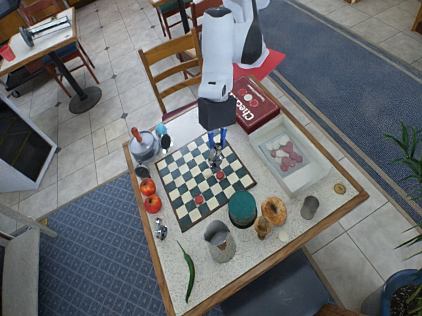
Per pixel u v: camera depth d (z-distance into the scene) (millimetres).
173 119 1123
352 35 2431
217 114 618
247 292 896
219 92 535
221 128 692
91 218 1787
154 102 2421
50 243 1732
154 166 984
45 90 2994
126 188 1882
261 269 691
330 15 2715
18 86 3209
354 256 1315
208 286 693
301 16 2817
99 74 2948
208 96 545
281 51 2500
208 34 521
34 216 1900
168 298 694
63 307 1457
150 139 992
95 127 2381
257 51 603
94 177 2011
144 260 1532
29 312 1291
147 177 946
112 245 1632
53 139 2405
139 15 3733
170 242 790
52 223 1828
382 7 2623
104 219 1760
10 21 3550
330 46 2396
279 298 864
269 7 3084
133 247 1595
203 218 810
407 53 2135
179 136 1052
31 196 2027
